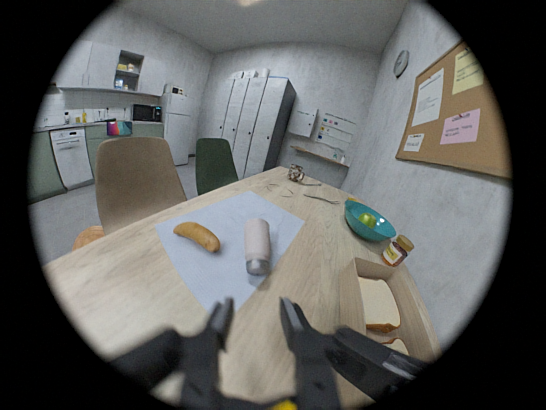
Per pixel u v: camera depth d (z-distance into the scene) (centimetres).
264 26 101.8
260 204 39.4
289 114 169.3
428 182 25.9
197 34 113.2
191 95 209.6
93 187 73.0
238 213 32.2
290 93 140.4
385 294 12.6
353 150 150.5
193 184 171.7
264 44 145.8
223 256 19.3
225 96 158.6
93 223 46.4
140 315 5.7
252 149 164.7
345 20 57.8
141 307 6.6
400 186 43.6
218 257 18.8
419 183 30.8
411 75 33.9
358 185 103.7
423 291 12.4
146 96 128.7
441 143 19.7
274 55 148.5
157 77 113.3
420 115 31.1
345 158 149.9
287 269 20.1
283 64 149.6
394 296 12.3
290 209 41.3
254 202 39.5
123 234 13.4
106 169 26.6
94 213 53.3
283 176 75.6
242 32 118.2
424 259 17.7
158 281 10.8
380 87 88.6
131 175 38.1
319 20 71.6
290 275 19.0
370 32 57.9
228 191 41.4
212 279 14.8
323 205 51.2
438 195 20.2
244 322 10.3
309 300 14.7
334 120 149.5
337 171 168.5
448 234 12.9
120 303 5.2
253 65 168.6
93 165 69.9
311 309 13.2
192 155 291.5
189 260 16.1
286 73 153.7
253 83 135.2
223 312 5.1
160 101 147.8
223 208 32.2
